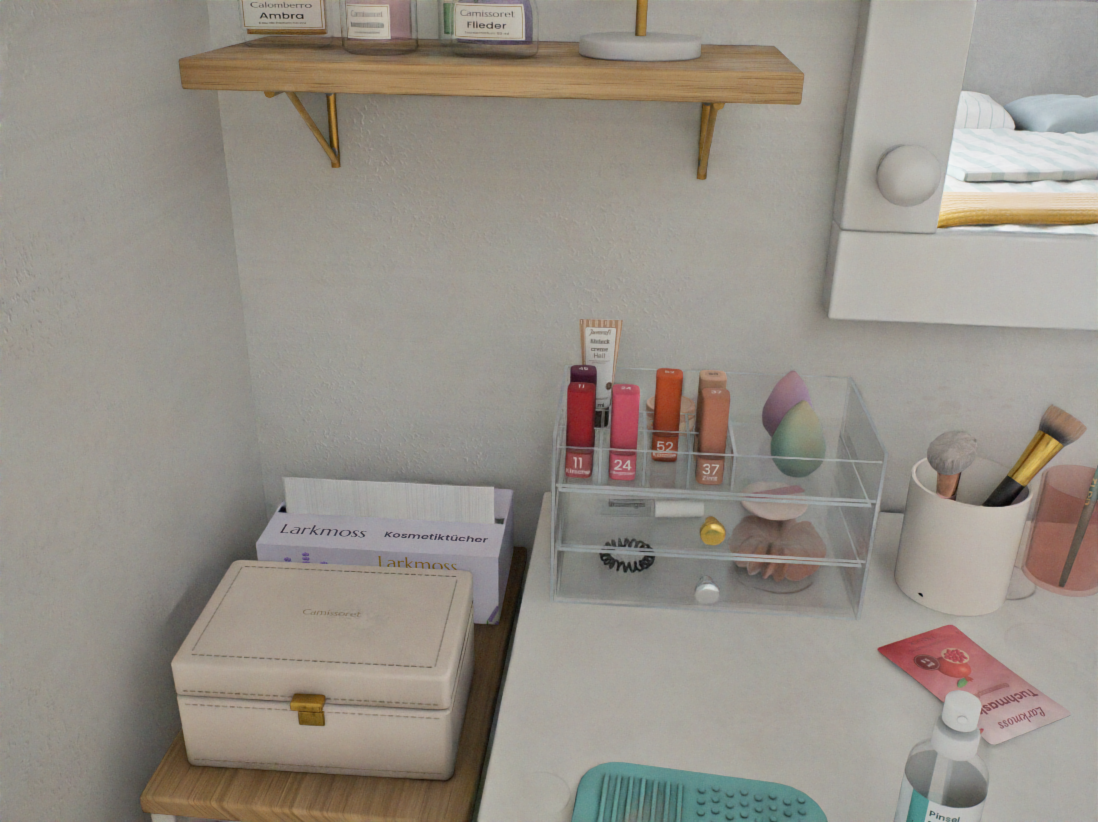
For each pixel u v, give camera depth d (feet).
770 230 2.853
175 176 2.626
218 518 3.019
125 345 2.415
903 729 2.242
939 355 2.951
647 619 2.594
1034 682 2.388
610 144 2.801
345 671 2.247
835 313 2.780
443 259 2.987
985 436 3.040
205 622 2.400
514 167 2.854
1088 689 2.368
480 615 2.883
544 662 2.436
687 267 2.921
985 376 2.963
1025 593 2.714
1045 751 2.185
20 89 1.959
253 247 3.034
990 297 2.718
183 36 2.629
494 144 2.834
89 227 2.230
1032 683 2.385
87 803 2.352
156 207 2.532
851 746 2.193
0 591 1.981
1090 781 2.108
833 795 2.067
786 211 2.826
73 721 2.272
